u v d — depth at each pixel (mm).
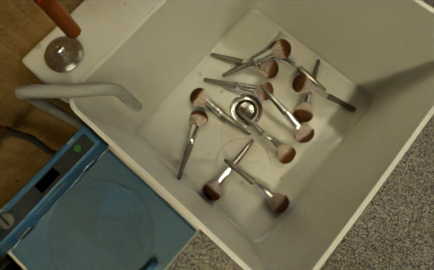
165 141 809
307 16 769
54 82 517
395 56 670
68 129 824
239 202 776
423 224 1289
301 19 792
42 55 527
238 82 844
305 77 771
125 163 789
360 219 1294
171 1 563
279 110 782
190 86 842
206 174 791
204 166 795
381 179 481
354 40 720
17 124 644
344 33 725
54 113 646
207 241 1277
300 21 801
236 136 812
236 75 849
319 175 759
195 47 771
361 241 1275
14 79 555
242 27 879
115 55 537
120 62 562
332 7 691
